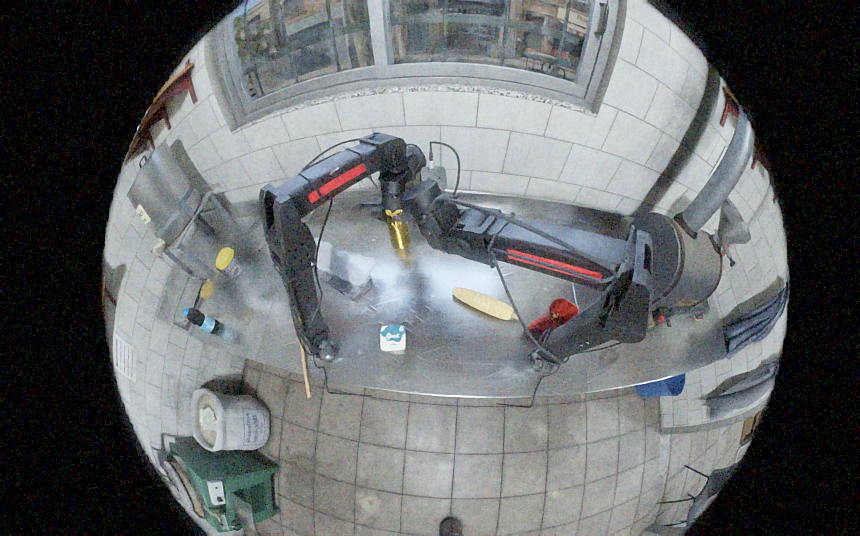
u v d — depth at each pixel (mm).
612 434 1112
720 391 599
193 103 269
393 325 607
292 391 1257
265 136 516
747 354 431
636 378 517
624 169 561
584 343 324
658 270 442
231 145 506
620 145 493
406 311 627
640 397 1212
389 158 377
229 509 391
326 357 519
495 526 877
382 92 453
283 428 1126
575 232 240
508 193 739
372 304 635
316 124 516
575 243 230
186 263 716
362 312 623
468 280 675
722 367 641
